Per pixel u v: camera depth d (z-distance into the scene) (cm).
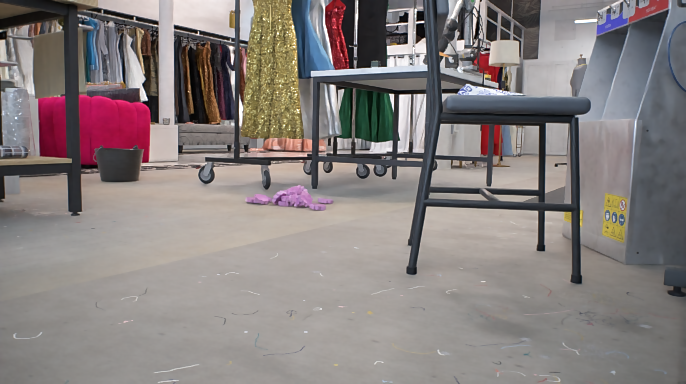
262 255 159.8
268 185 341.6
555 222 235.8
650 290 130.6
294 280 133.4
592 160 179.3
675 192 155.8
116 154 368.1
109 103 491.0
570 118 134.9
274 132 382.5
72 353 86.3
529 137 1262.8
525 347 93.4
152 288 123.5
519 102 134.0
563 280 138.6
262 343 92.8
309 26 386.4
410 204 287.3
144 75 995.2
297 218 231.2
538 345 94.4
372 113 490.8
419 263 154.2
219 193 318.5
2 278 128.0
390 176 481.8
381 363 85.8
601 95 197.1
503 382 79.8
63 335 93.7
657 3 156.2
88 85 535.5
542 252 172.6
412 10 1130.2
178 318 104.1
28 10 226.6
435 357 88.5
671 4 150.0
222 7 1176.6
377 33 470.3
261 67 384.1
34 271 135.2
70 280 128.1
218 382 77.8
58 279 128.7
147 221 214.6
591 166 179.9
